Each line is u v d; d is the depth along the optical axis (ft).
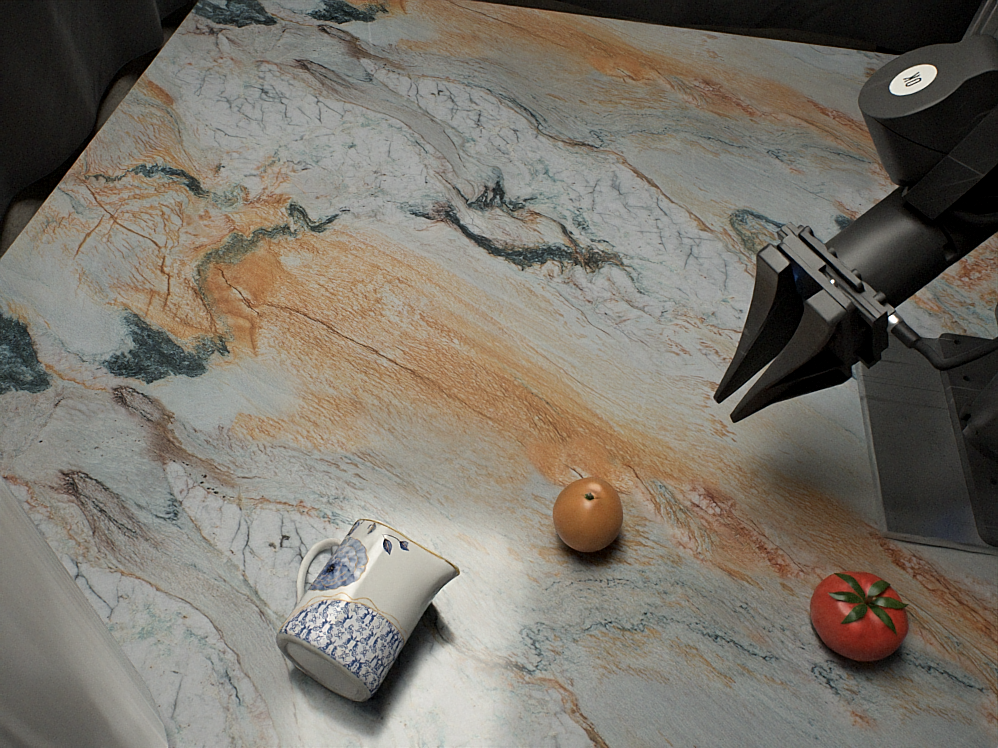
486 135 2.916
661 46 3.349
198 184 2.669
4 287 2.348
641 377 2.271
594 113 3.035
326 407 2.150
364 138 2.867
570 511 1.836
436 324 2.351
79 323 2.281
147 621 1.777
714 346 2.356
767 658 1.801
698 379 2.277
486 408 2.177
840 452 2.151
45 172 2.647
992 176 1.560
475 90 3.085
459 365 2.262
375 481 2.021
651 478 2.070
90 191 2.619
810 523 2.015
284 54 3.163
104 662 1.242
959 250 1.602
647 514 2.005
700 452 2.127
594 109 3.051
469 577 1.879
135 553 1.872
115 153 2.742
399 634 1.618
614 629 1.822
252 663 1.734
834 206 2.775
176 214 2.575
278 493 1.986
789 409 2.230
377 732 1.662
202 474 2.007
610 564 1.918
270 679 1.715
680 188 2.791
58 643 1.043
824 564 1.949
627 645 1.801
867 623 1.715
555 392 2.222
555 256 2.552
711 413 2.207
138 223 2.541
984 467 2.070
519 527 1.965
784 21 3.465
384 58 3.185
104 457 2.022
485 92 3.080
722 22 3.464
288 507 1.964
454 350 2.294
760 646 1.816
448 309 2.389
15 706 0.909
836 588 1.773
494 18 3.414
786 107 3.126
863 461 2.137
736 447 2.143
